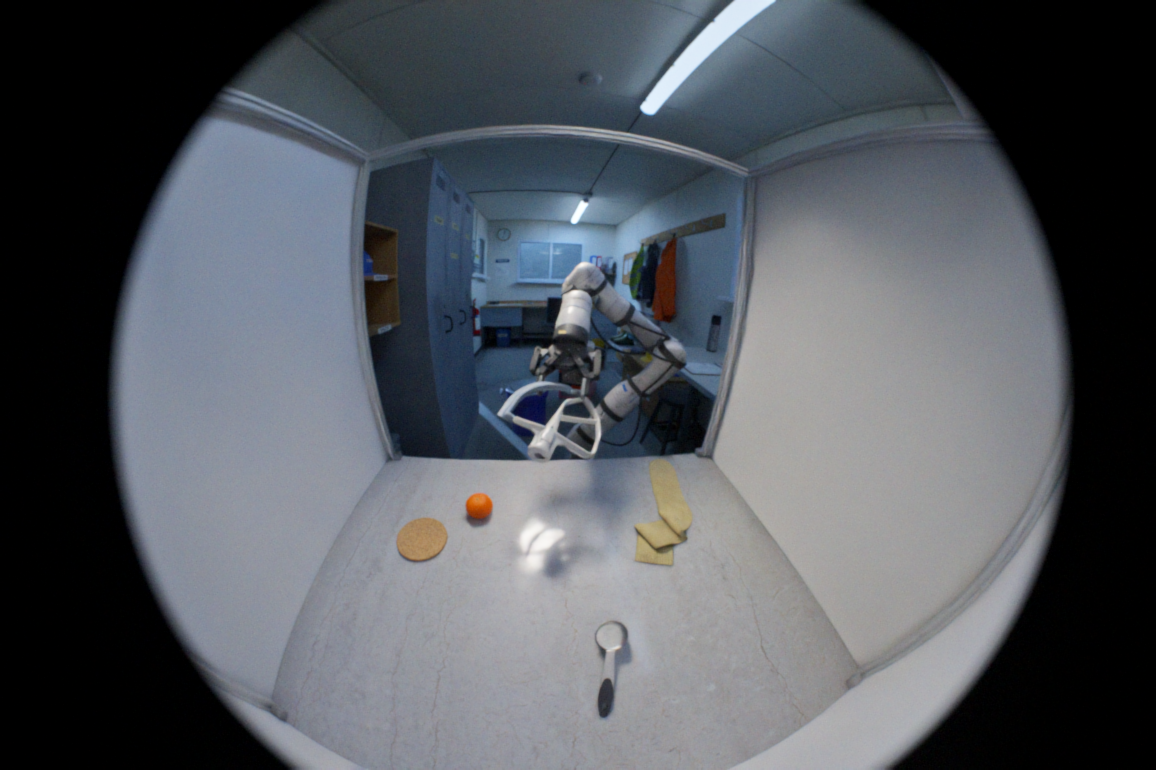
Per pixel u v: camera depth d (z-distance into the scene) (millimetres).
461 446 1682
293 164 130
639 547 421
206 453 84
